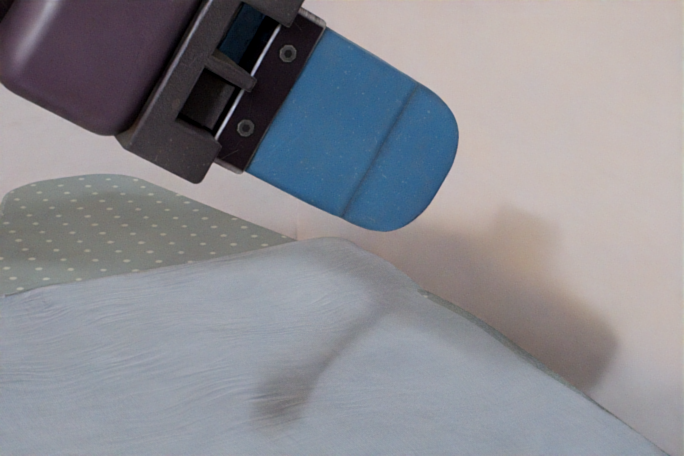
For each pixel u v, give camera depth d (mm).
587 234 905
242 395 811
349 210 356
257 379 831
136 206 1119
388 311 924
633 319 872
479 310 1050
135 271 987
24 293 947
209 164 326
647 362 865
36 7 305
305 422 781
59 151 1233
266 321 909
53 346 872
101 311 923
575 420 781
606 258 890
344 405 800
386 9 1120
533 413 791
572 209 917
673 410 848
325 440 762
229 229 1071
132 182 1175
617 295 884
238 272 986
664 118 816
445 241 1084
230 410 794
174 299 942
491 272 1025
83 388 819
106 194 1146
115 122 316
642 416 878
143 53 313
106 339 882
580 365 935
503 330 1021
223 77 322
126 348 870
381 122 350
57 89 309
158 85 318
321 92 342
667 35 803
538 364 856
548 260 953
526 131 955
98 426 776
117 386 821
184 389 818
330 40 339
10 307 926
